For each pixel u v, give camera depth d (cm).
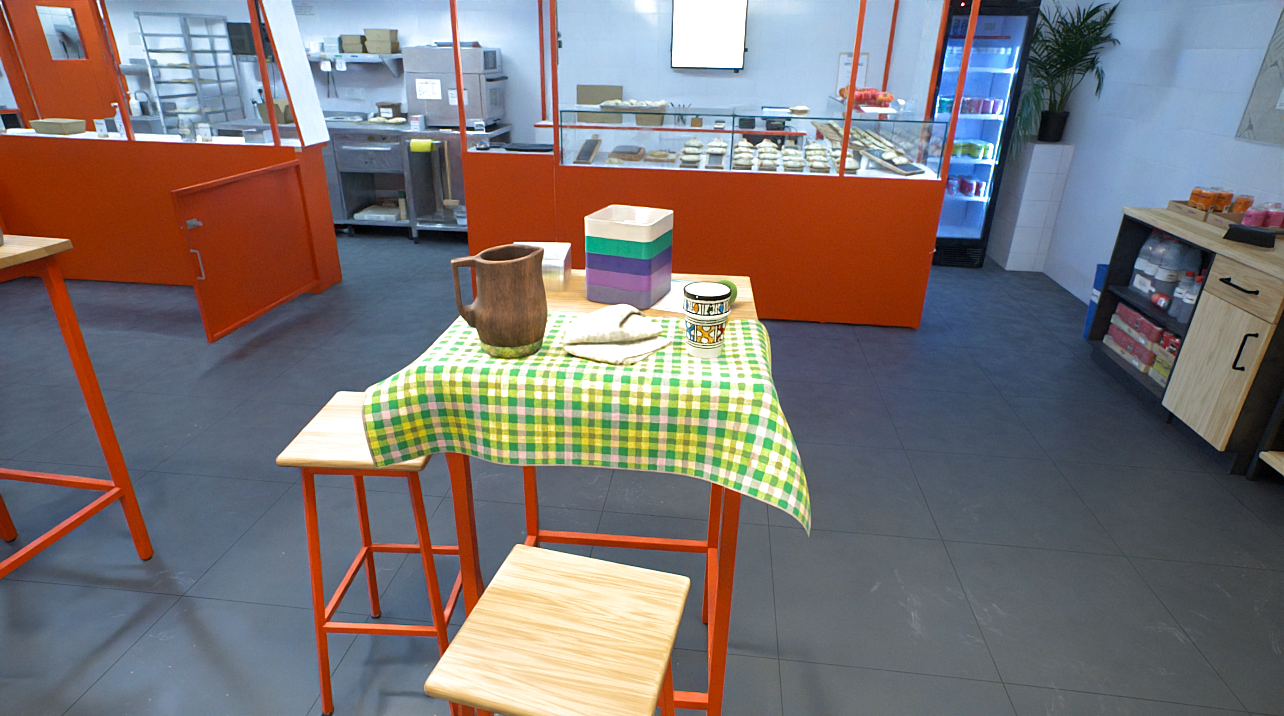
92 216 462.5
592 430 118.7
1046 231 528.2
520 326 120.1
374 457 122.2
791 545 240.8
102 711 178.1
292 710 178.6
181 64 566.7
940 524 252.5
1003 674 192.5
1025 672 193.3
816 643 201.4
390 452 122.6
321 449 151.6
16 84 641.9
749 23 548.4
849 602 216.5
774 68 559.2
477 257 119.4
